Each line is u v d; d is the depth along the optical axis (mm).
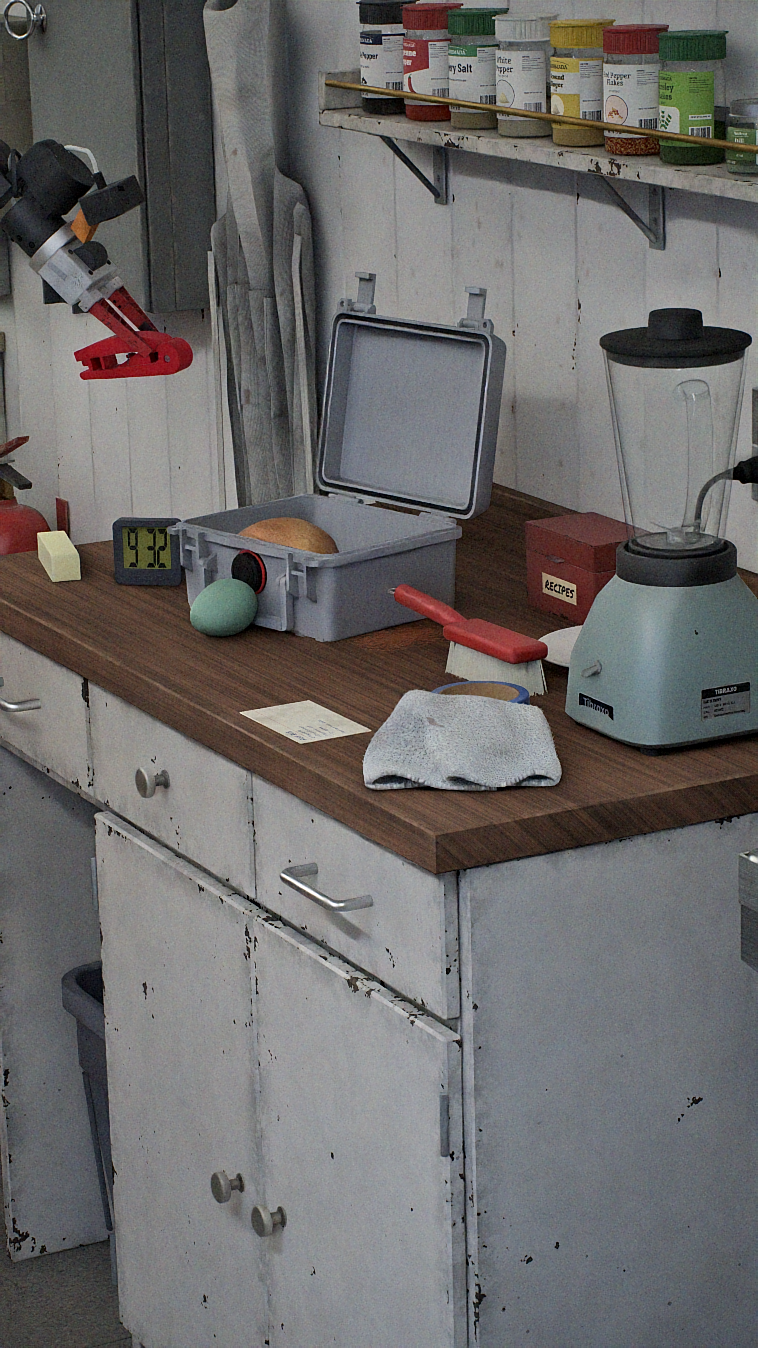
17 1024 4091
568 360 3770
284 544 3586
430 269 4024
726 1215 3157
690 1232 3141
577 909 3001
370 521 3731
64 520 5164
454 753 3017
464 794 3013
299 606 3558
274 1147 3347
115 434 4953
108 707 3568
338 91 3982
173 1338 3665
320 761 3124
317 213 4267
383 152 4086
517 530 3880
